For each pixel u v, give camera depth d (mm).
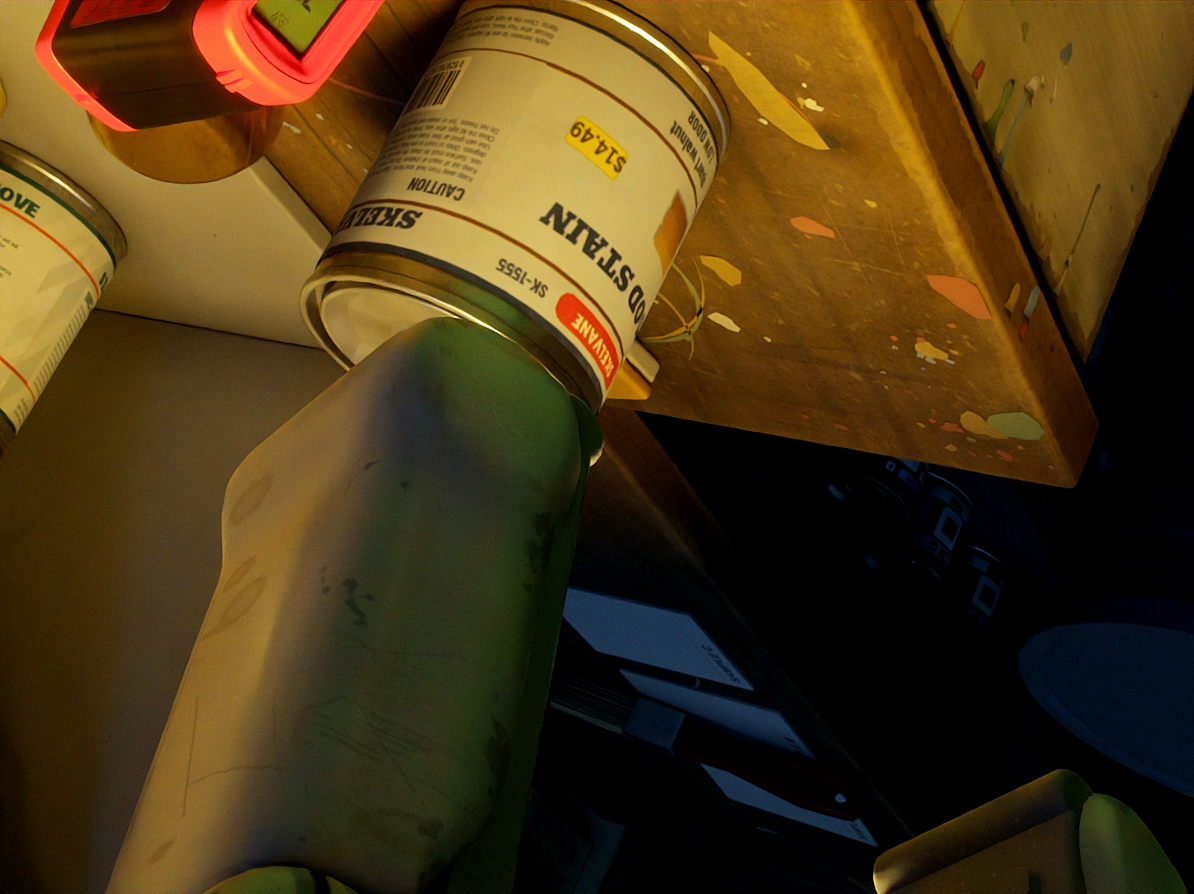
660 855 1598
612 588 1221
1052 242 800
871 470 1445
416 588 89
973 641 1635
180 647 975
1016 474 854
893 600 1757
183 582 997
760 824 1570
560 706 1392
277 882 75
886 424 866
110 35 513
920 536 1536
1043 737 1630
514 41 673
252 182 900
